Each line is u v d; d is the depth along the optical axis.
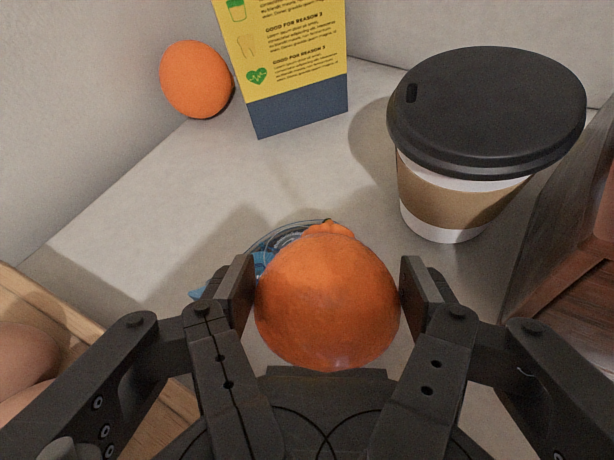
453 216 0.210
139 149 0.360
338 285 0.134
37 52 0.267
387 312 0.141
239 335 0.135
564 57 0.280
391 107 0.196
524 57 0.191
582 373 0.091
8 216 0.293
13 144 0.276
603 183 0.141
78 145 0.312
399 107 0.185
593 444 0.081
